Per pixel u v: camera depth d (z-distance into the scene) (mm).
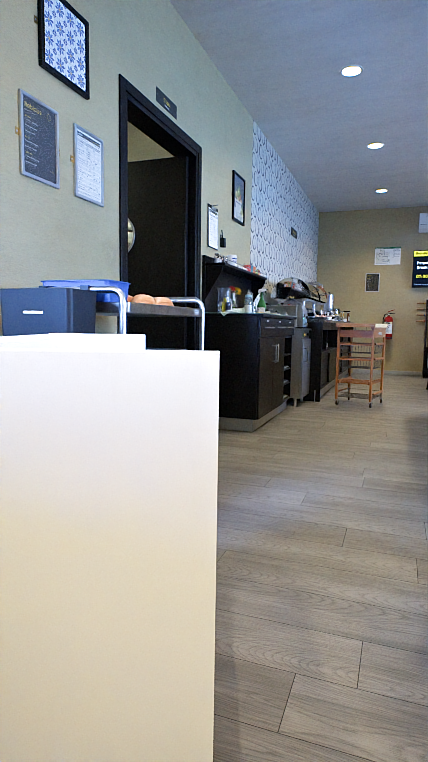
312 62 3900
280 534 2009
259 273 5012
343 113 4824
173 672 575
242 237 4860
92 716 581
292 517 2189
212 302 4095
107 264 2670
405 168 6464
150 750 586
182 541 559
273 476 2780
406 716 1079
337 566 1748
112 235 2701
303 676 1197
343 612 1467
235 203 4571
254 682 1174
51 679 576
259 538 1968
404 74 4064
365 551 1868
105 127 2588
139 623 569
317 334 5485
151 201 3791
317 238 9013
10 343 1021
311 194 7809
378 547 1904
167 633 570
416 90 4334
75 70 2316
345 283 8989
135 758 587
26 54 2035
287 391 5092
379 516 2216
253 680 1181
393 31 3475
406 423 4375
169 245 3774
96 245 2566
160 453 548
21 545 559
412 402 5610
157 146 5082
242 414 3927
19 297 1716
